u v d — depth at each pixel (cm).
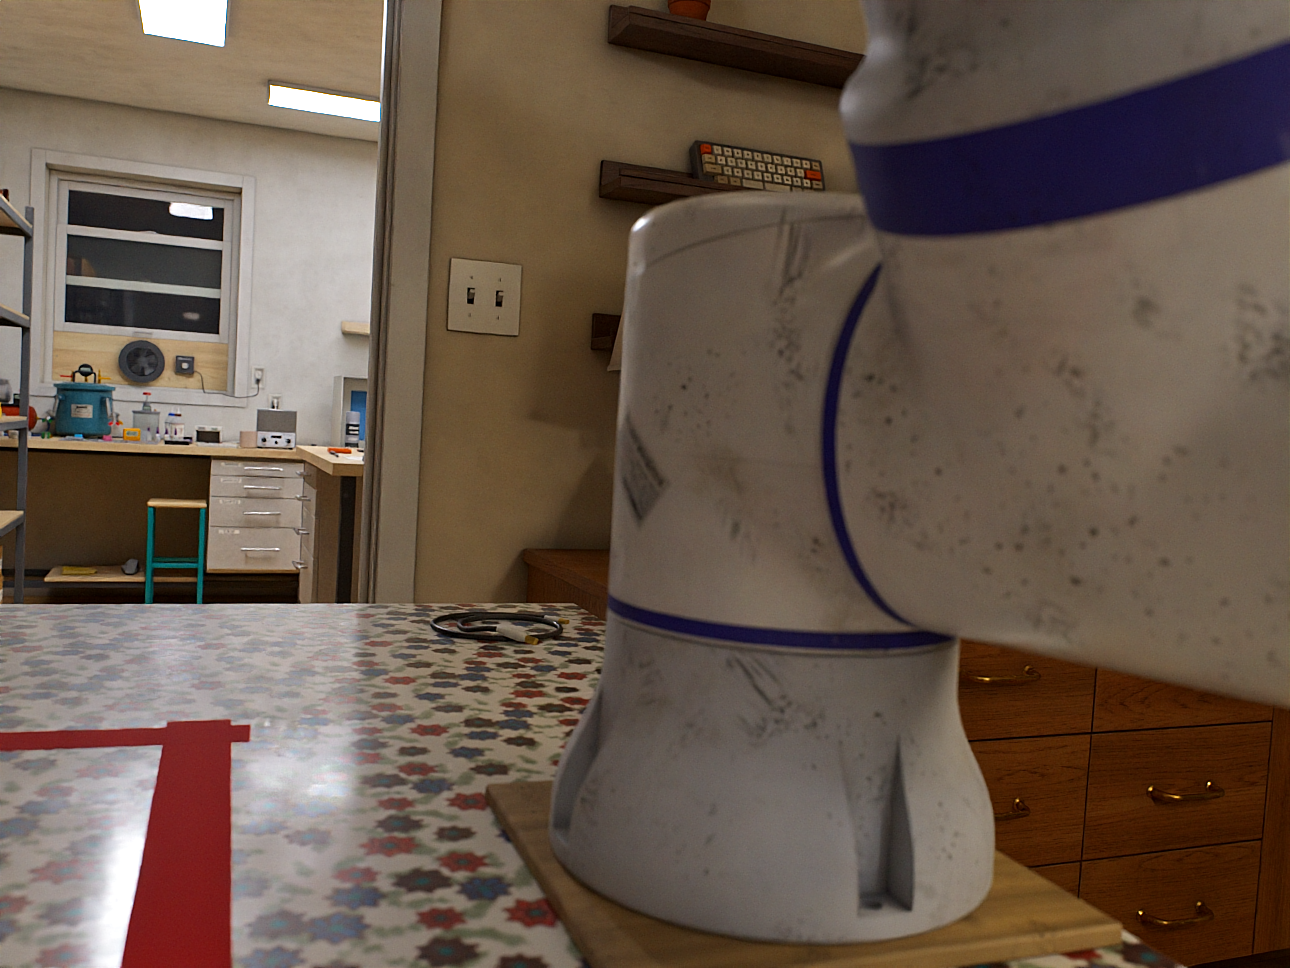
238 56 459.0
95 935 40.7
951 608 37.4
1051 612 33.9
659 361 44.8
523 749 66.6
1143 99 25.3
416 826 53.2
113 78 501.2
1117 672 171.8
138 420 558.0
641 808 43.2
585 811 45.3
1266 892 187.9
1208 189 25.9
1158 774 176.6
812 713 42.5
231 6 401.5
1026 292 28.8
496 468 178.4
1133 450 29.3
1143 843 176.4
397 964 39.8
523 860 49.9
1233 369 27.5
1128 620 31.8
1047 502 31.6
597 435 184.4
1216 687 32.6
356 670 84.4
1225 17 24.4
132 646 88.1
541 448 181.0
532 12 175.4
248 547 517.6
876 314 37.3
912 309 33.0
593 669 89.4
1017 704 164.9
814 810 41.5
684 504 43.8
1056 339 28.9
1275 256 26.3
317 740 66.1
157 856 47.9
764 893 40.9
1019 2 26.6
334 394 576.8
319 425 591.2
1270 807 186.8
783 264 41.8
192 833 50.7
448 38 170.8
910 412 35.3
